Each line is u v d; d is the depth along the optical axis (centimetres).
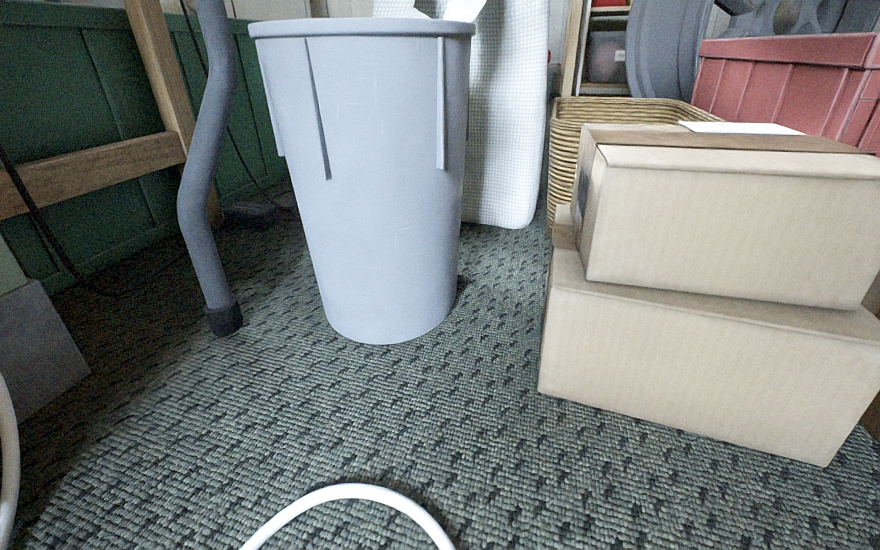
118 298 43.7
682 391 26.4
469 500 23.8
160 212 56.7
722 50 51.6
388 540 22.0
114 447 27.3
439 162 29.8
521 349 35.6
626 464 25.8
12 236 40.7
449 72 27.9
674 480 24.8
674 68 98.8
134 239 53.1
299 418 29.3
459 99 30.3
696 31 86.1
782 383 23.8
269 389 31.8
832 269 22.0
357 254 31.3
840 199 20.4
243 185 72.3
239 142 70.3
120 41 49.2
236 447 27.2
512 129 52.6
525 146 53.2
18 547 21.9
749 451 26.5
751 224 22.0
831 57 31.9
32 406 29.8
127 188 51.8
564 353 28.5
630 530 22.3
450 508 23.4
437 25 25.1
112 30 48.2
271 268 49.3
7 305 27.7
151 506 23.8
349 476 25.3
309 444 27.3
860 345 21.4
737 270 23.4
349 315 35.2
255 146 74.4
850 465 25.5
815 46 34.0
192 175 32.1
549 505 23.5
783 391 24.0
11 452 23.4
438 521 22.8
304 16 216.7
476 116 53.1
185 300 43.2
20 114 40.4
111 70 48.5
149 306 42.3
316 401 30.7
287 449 27.0
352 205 29.1
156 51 49.6
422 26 24.4
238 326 38.3
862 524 22.4
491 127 53.5
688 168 21.5
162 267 49.0
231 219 60.4
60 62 43.3
